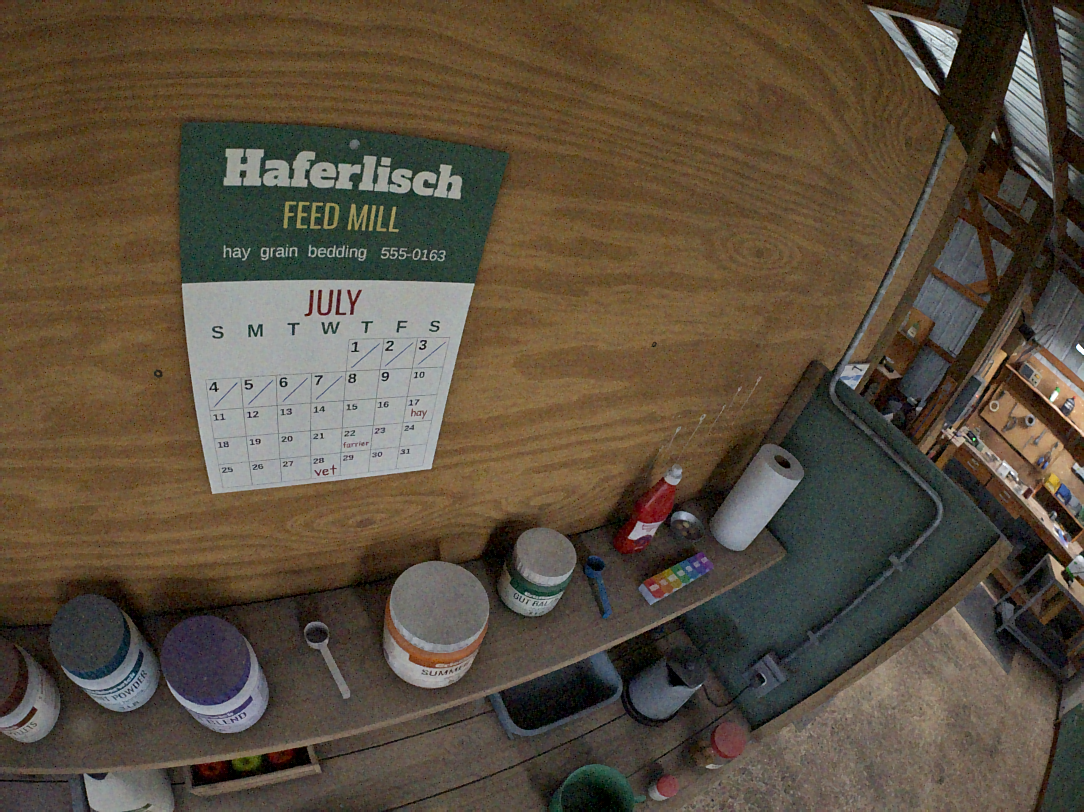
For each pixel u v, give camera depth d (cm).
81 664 37.7
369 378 50.3
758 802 165.7
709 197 54.8
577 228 50.1
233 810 69.9
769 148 53.3
